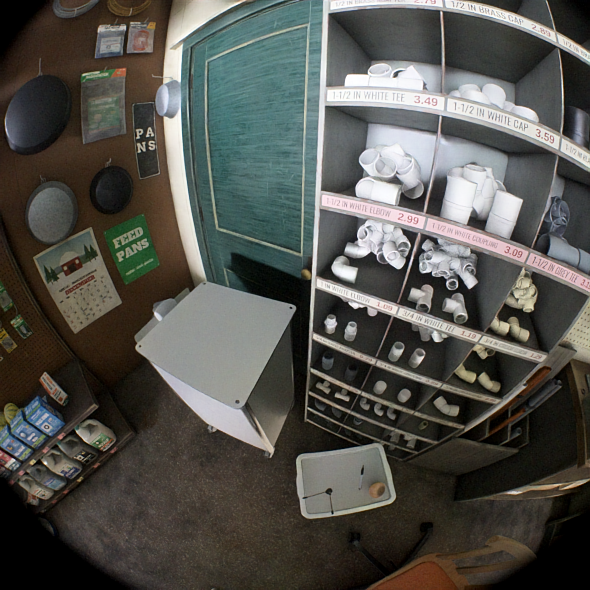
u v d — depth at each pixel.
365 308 0.767
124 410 0.960
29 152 0.347
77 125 0.551
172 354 0.575
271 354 0.620
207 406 0.662
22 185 0.379
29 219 0.445
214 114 0.826
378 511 0.617
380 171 0.500
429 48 0.288
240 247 1.126
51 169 0.516
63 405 0.493
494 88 0.247
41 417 0.300
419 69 0.393
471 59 0.263
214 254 1.299
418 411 0.576
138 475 0.615
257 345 0.645
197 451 0.879
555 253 0.228
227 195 1.020
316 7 0.392
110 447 0.640
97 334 0.972
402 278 0.573
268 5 0.420
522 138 0.191
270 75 0.620
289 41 0.516
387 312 0.470
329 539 0.489
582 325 0.353
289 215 0.884
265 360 0.599
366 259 0.655
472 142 0.424
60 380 0.608
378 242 0.594
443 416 0.561
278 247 0.984
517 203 0.258
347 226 0.639
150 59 0.698
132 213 1.066
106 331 1.036
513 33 0.102
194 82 0.770
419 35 0.245
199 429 1.007
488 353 0.511
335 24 0.255
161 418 1.004
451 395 0.627
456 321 0.421
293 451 0.966
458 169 0.412
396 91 0.263
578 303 0.220
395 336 0.652
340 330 0.677
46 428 0.303
